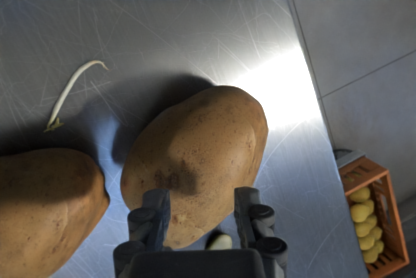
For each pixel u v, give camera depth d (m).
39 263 0.210
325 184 0.338
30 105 0.250
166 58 0.265
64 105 0.256
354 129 1.431
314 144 0.321
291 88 0.299
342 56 1.322
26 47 0.239
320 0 1.237
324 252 0.362
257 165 0.242
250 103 0.237
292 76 0.296
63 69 0.249
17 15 0.233
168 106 0.276
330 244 0.361
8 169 0.211
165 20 0.257
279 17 0.279
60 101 0.251
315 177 0.332
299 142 0.317
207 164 0.218
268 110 0.300
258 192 0.192
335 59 1.318
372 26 1.319
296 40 0.288
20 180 0.208
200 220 0.229
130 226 0.170
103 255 0.298
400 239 1.276
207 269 0.087
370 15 1.304
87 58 0.251
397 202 1.608
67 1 0.238
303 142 0.318
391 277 1.302
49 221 0.205
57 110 0.252
